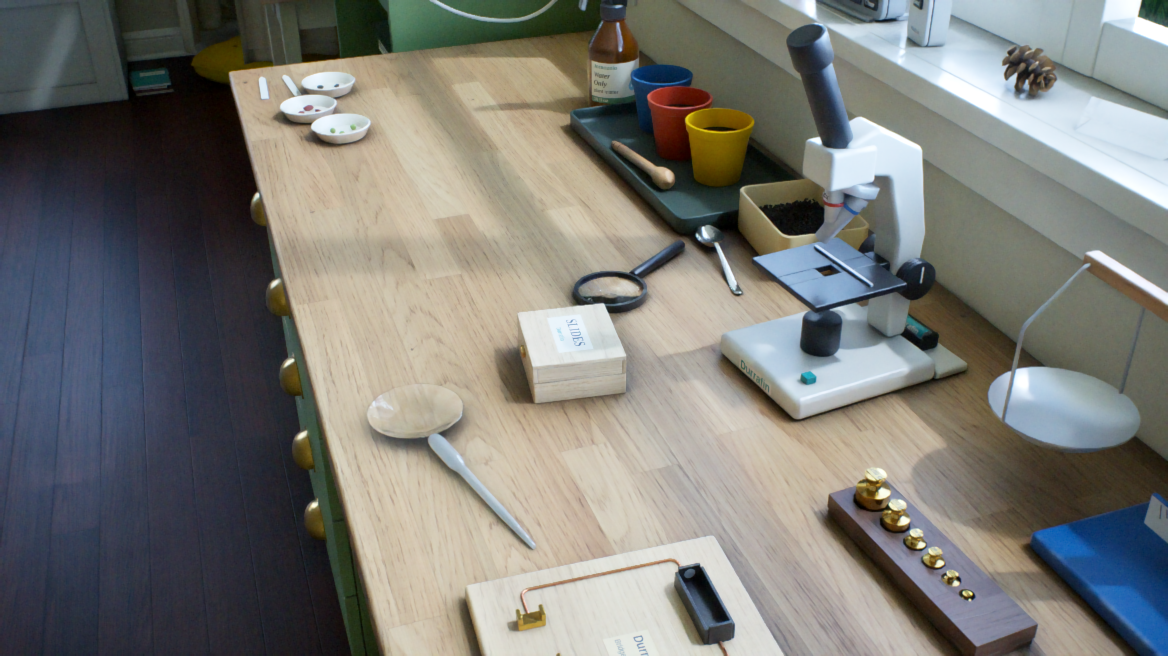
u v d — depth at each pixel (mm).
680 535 842
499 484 895
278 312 1630
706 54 1601
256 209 1566
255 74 1747
